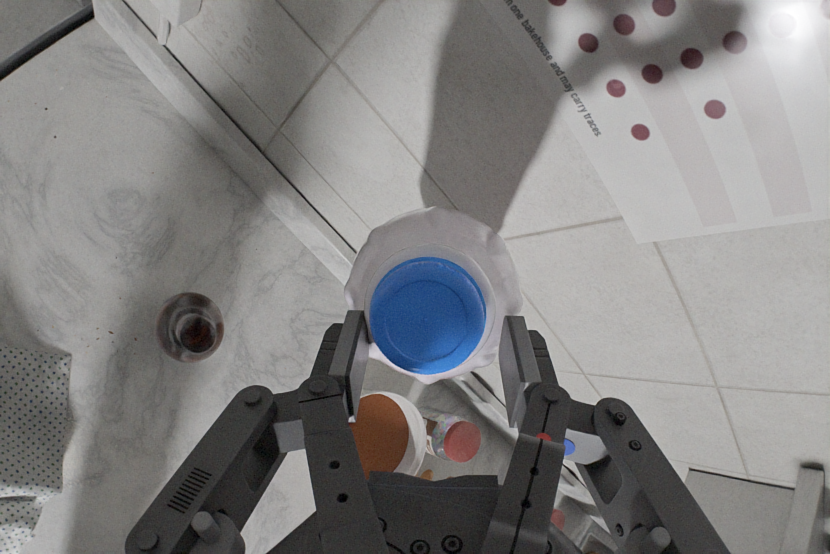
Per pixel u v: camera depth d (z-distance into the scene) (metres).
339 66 0.299
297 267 0.579
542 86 0.215
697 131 0.178
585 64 0.189
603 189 0.248
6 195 0.372
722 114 0.163
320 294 0.595
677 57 0.158
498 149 0.277
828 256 0.175
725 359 0.285
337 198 0.466
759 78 0.140
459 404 0.718
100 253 0.436
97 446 0.414
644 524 0.085
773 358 0.251
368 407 0.548
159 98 0.481
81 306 0.420
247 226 0.543
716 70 0.151
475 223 0.165
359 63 0.285
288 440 0.116
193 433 0.482
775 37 0.124
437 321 0.121
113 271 0.444
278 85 0.361
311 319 0.585
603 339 0.370
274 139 0.445
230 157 0.504
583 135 0.223
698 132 0.178
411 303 0.122
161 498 0.082
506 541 0.071
